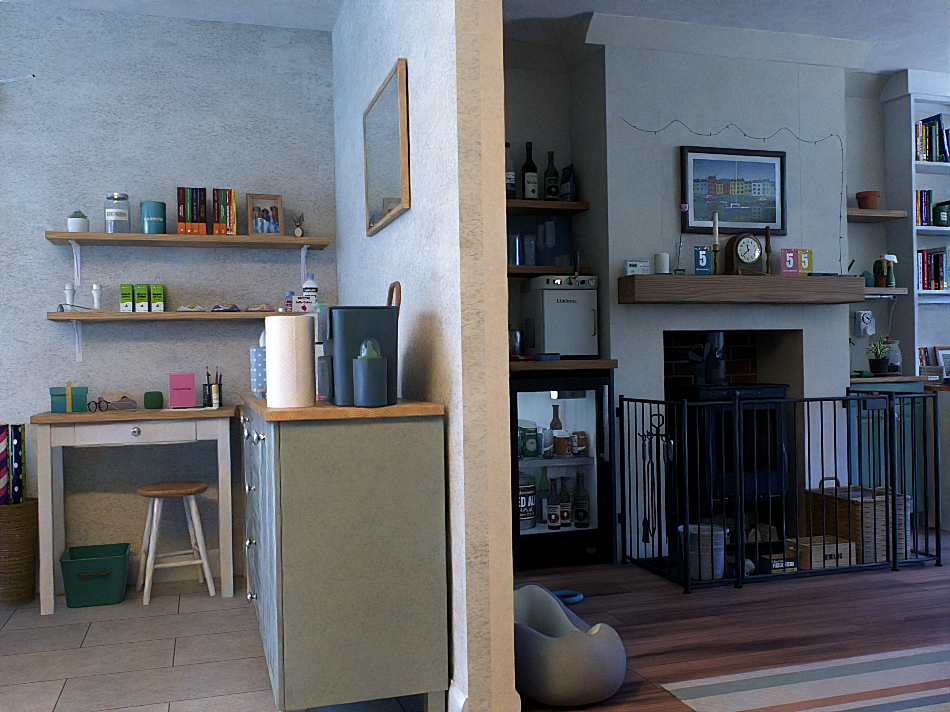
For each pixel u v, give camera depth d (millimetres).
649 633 2968
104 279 3746
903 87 4746
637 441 4032
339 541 2149
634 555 4010
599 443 3919
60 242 3614
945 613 3130
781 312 4260
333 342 2224
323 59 4019
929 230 4817
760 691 2433
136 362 3783
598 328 4109
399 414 2178
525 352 4215
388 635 2184
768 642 2853
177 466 3830
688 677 2557
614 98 4002
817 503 4066
